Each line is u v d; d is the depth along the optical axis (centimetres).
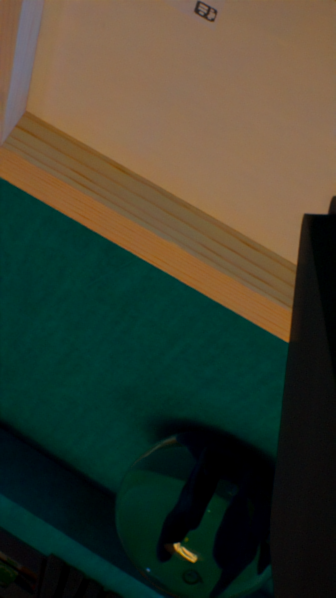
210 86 43.1
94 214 49.5
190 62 42.6
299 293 10.6
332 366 8.7
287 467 10.9
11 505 75.6
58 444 76.5
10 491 75.9
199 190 48.2
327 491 8.6
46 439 76.8
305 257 10.3
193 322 57.1
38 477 77.6
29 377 70.6
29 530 76.9
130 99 45.8
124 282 57.2
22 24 42.7
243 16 39.6
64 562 78.3
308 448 9.7
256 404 60.4
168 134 46.4
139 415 67.6
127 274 56.5
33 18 43.6
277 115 42.6
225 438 64.9
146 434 69.1
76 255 57.4
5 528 79.0
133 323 59.9
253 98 42.5
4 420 77.6
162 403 65.1
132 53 43.7
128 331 60.7
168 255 49.3
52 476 78.1
